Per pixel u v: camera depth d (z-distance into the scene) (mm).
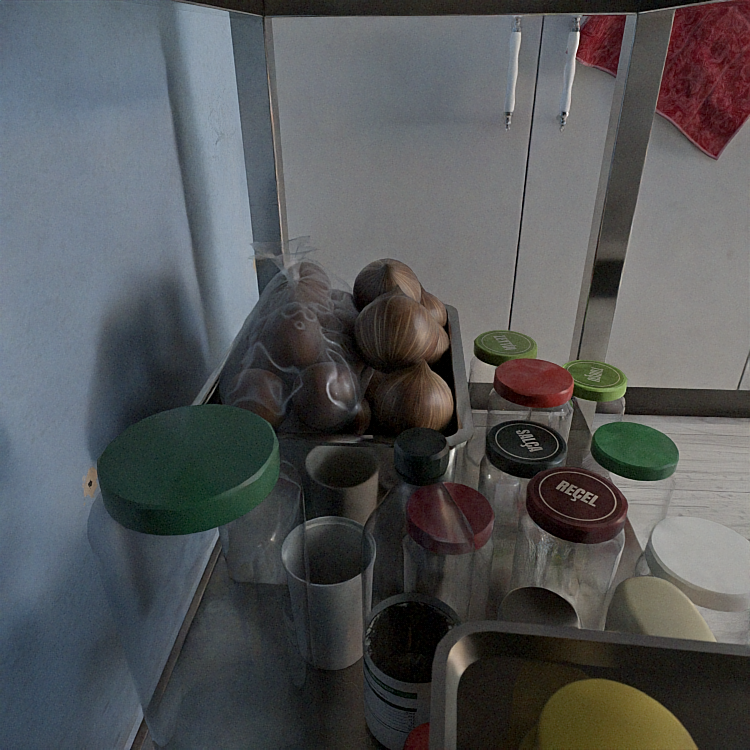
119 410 610
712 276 1159
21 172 449
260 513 578
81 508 544
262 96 696
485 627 188
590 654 184
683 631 340
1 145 427
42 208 476
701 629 341
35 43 461
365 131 1076
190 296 794
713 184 1079
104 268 573
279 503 569
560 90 1023
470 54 1006
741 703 173
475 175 1099
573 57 966
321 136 1085
